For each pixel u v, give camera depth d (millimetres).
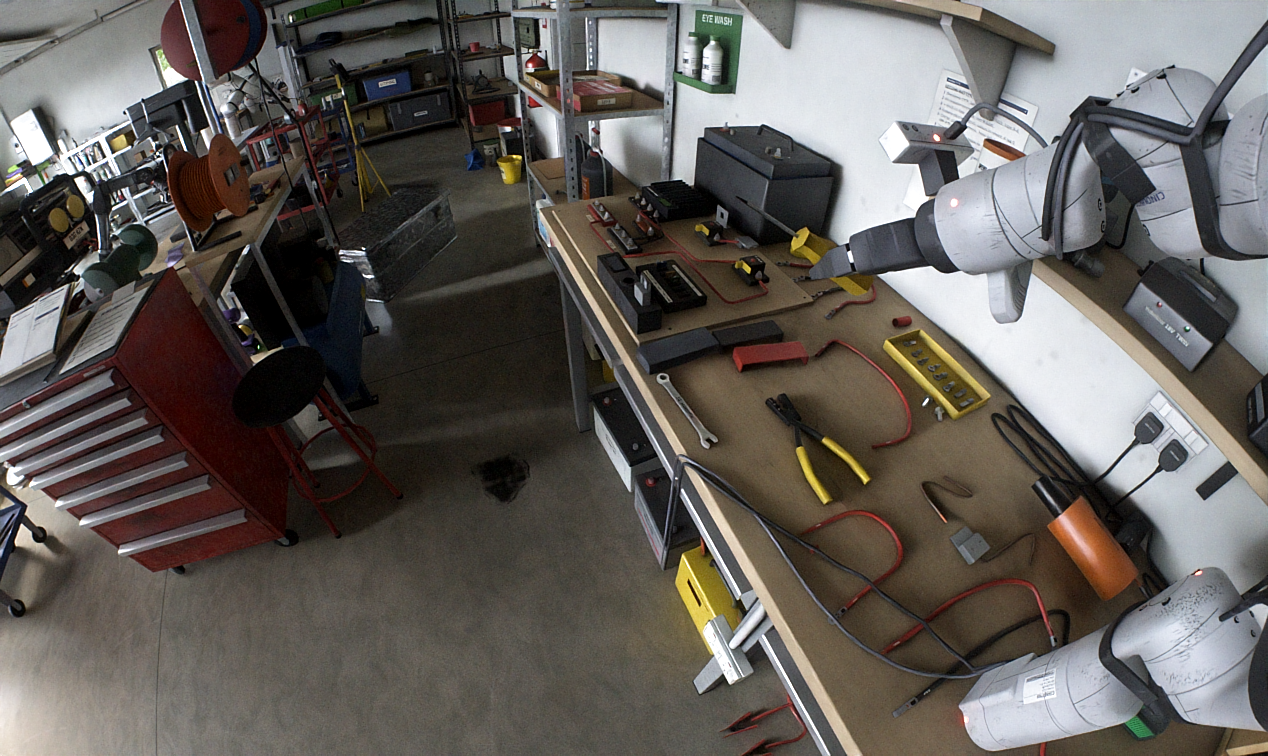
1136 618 220
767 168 938
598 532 1534
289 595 1300
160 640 1090
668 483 1439
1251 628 136
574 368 1562
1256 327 292
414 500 1591
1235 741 245
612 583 1412
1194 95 100
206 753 879
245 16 843
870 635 473
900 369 780
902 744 383
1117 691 223
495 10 4040
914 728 393
